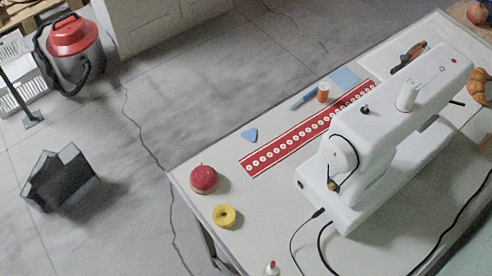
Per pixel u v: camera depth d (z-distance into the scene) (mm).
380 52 1115
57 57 1868
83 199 1657
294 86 2033
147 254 1507
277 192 854
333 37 2266
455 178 858
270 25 2339
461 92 1018
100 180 1716
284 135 945
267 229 803
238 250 776
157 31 2195
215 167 896
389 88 663
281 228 803
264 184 867
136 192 1679
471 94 991
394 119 622
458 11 1287
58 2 2389
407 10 2439
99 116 1942
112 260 1489
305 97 1003
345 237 786
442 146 856
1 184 1700
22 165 1767
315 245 778
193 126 1890
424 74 683
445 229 783
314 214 773
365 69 1077
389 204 827
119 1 1833
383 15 2400
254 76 2081
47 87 2073
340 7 2448
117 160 1780
